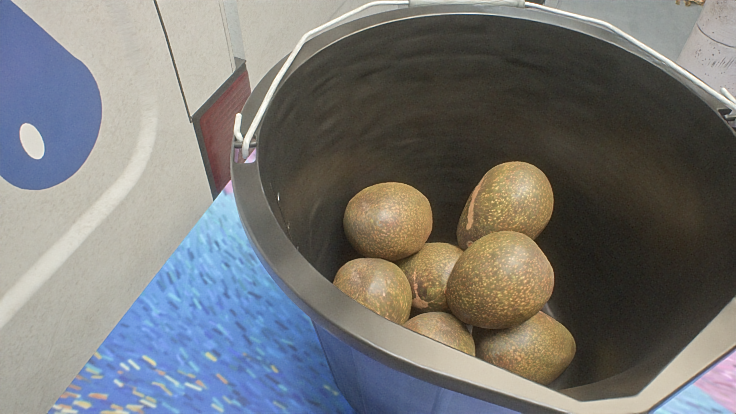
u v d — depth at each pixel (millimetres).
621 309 452
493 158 534
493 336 461
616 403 237
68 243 719
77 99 671
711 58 599
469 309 432
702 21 598
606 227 480
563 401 237
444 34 460
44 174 657
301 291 270
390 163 528
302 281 274
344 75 441
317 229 480
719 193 363
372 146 503
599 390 270
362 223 477
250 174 323
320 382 518
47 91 627
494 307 418
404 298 475
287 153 401
